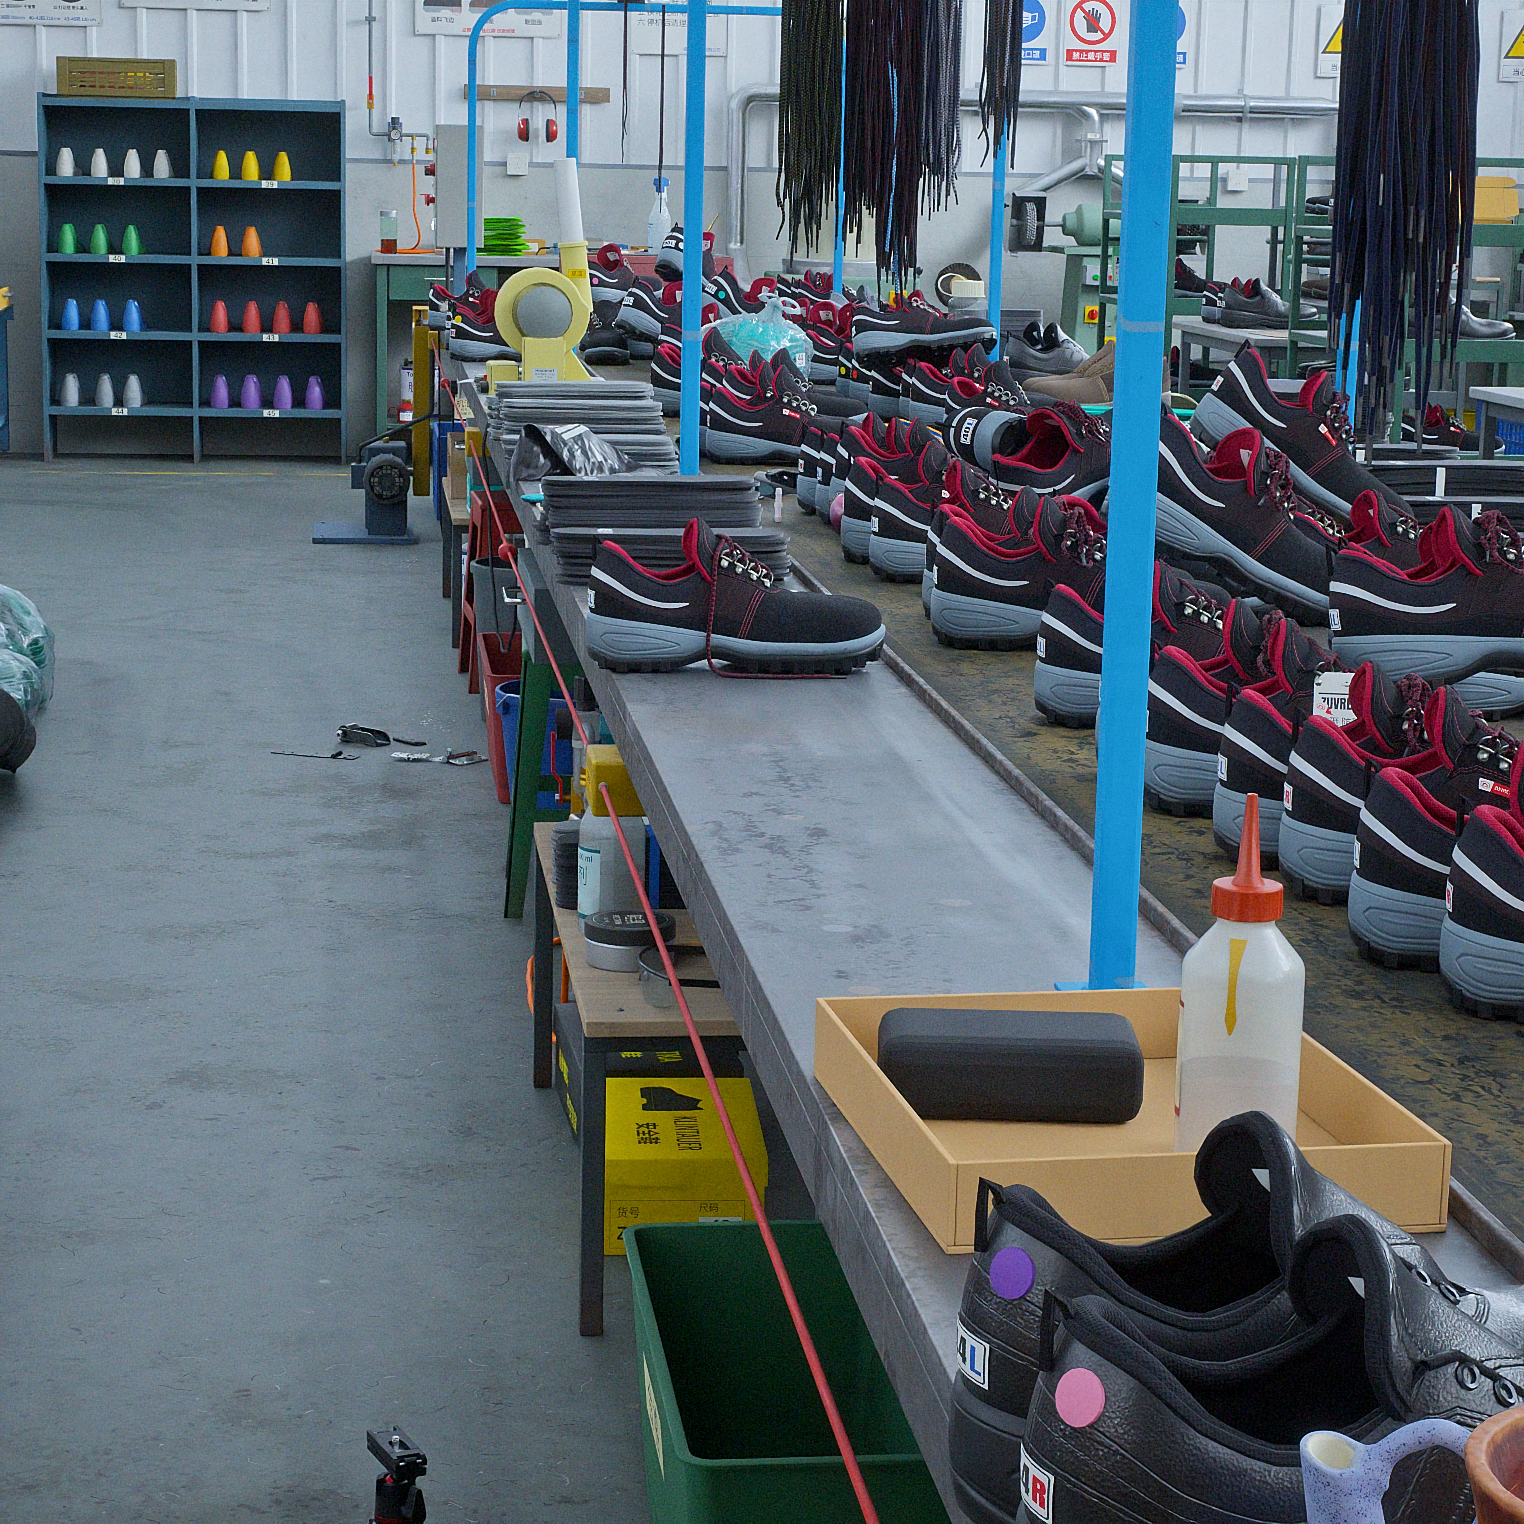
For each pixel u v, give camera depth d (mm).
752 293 7534
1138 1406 1026
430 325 9138
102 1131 4118
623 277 8216
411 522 10959
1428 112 1838
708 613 3156
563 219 6108
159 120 12903
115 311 13024
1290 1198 1150
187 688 7500
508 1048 4542
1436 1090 1781
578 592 3733
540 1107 4264
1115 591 1894
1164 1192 1510
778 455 5320
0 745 6005
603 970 3556
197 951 5051
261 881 5543
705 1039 3395
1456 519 2542
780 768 2681
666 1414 2564
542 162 13164
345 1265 3644
